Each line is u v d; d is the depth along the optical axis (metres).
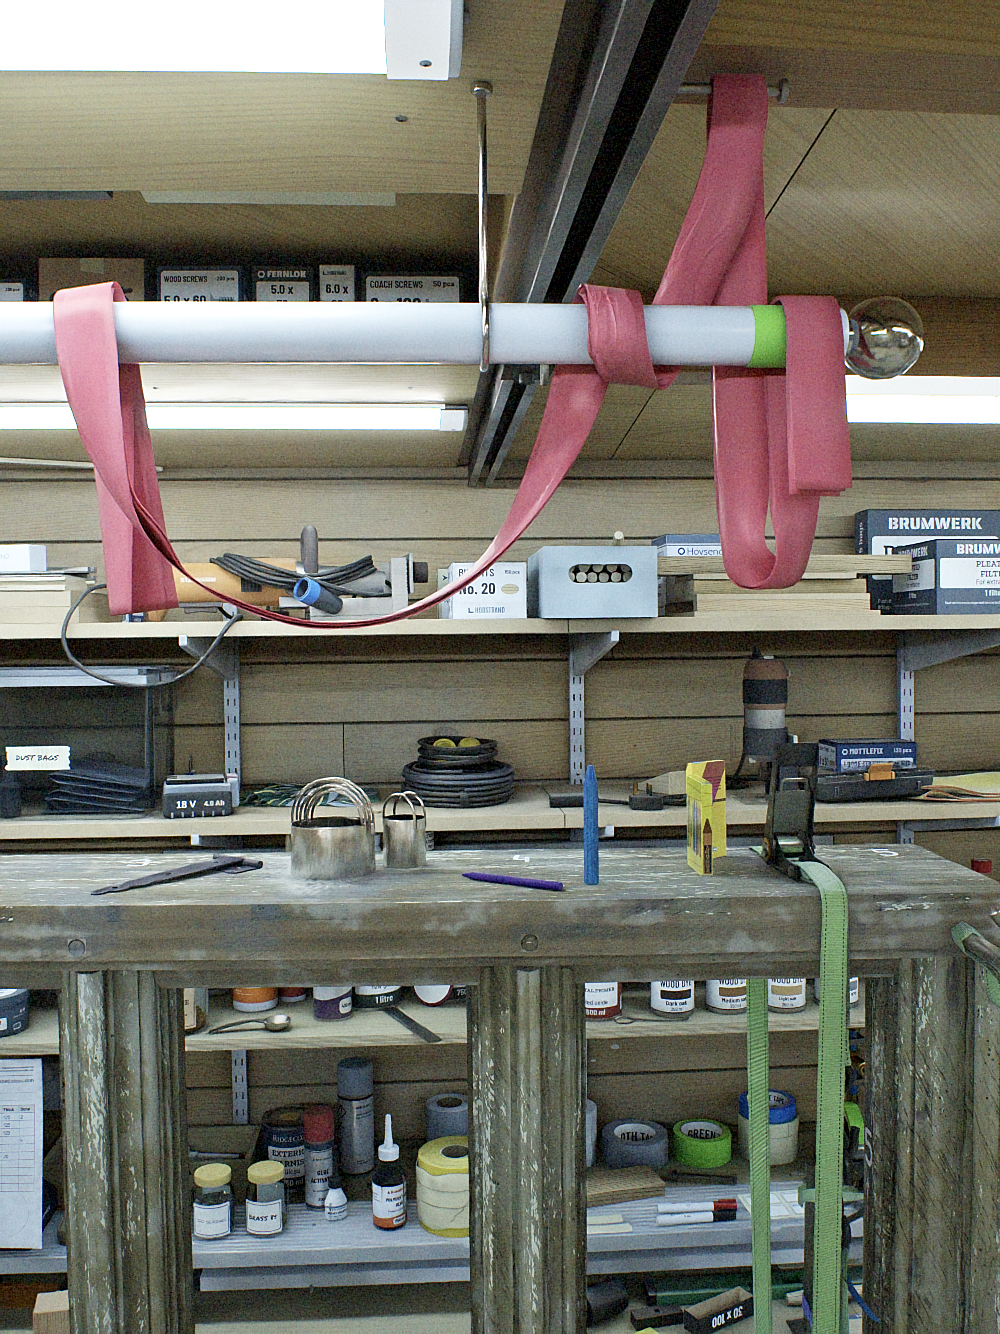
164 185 0.745
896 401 1.402
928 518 2.114
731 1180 1.987
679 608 1.960
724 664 2.196
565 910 1.078
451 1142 1.920
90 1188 1.101
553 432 0.649
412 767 1.971
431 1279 1.824
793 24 0.610
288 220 1.171
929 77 0.643
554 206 0.761
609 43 0.539
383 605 1.771
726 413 0.653
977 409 1.413
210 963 1.086
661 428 1.964
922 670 2.223
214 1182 1.820
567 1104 1.161
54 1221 1.880
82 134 0.666
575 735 2.159
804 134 1.019
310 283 1.227
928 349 1.396
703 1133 2.149
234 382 1.325
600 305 0.597
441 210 1.156
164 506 2.117
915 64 0.628
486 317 0.598
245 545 2.129
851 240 1.238
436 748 1.909
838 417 0.606
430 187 0.756
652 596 1.708
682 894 1.095
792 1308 1.842
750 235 0.646
